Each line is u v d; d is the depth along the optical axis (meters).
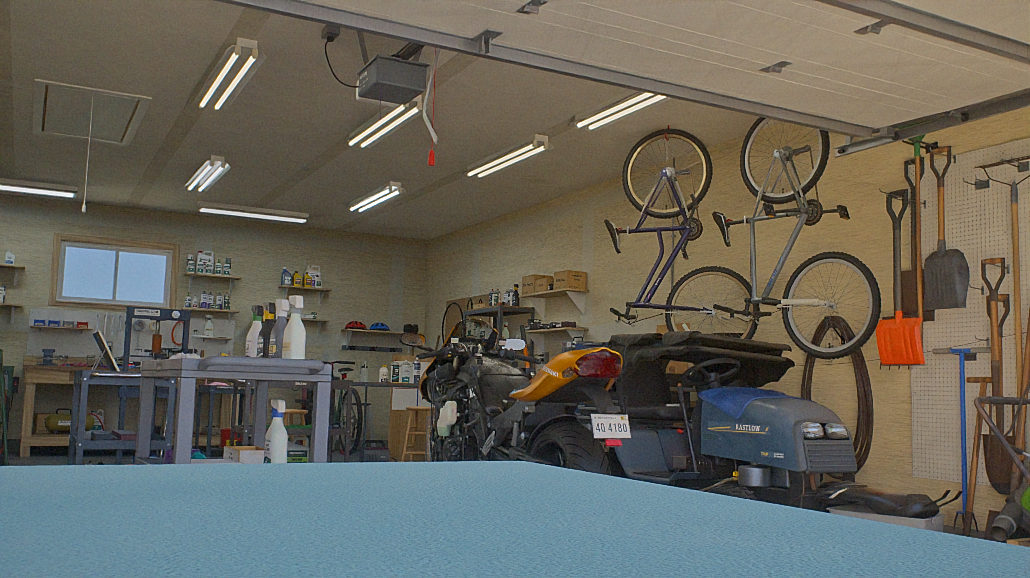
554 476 0.692
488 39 3.857
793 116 4.739
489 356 5.434
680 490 0.618
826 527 0.461
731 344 5.141
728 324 6.917
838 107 4.645
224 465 0.702
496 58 3.971
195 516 0.434
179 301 10.772
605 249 8.477
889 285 5.651
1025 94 4.356
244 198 9.888
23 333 10.000
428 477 0.656
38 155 8.234
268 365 2.779
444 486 0.599
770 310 6.538
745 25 3.631
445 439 5.060
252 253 11.208
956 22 3.532
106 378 4.743
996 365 4.814
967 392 5.104
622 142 7.233
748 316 6.732
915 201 5.399
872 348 5.728
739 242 6.878
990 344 5.004
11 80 6.156
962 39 3.572
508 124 6.835
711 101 4.493
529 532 0.416
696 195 6.539
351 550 0.357
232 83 5.812
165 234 10.759
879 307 5.409
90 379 4.708
